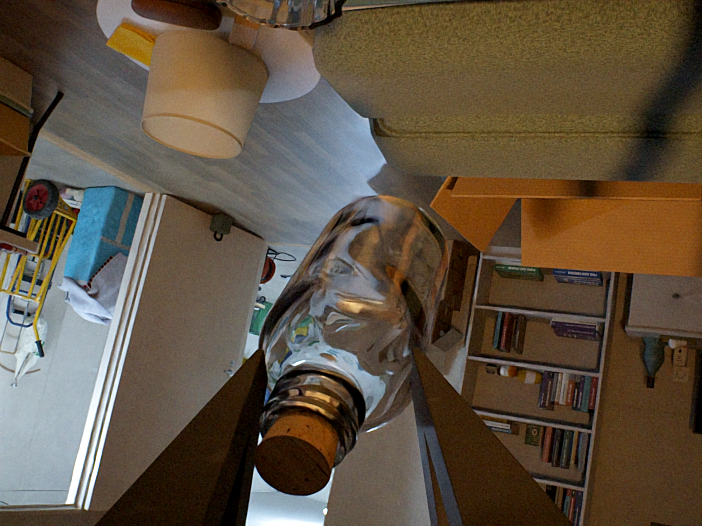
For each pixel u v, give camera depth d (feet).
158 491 0.374
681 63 1.942
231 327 16.233
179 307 14.921
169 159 12.199
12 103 9.158
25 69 9.362
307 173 11.531
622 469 12.444
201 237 15.373
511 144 2.476
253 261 16.770
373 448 14.597
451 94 2.412
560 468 12.807
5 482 16.831
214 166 12.111
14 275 15.361
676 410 12.332
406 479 14.110
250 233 16.767
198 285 15.349
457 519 0.367
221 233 15.471
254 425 0.472
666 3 1.915
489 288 14.273
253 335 29.647
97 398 13.814
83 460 13.428
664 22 1.914
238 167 11.912
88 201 15.144
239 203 14.233
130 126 10.881
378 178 11.099
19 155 9.573
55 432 18.166
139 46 4.454
